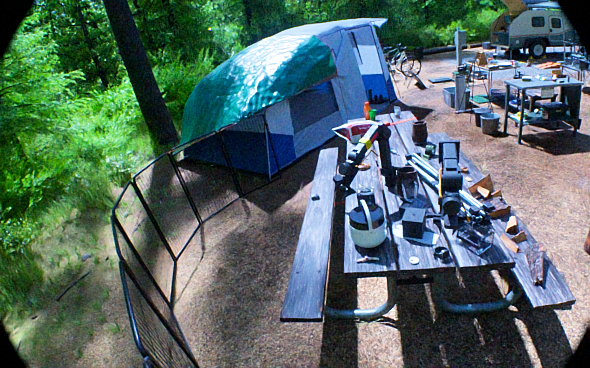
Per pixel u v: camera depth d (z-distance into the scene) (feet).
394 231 4.588
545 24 24.823
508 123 13.348
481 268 3.602
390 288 5.411
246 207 11.797
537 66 23.025
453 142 3.714
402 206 4.858
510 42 26.702
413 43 47.501
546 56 27.018
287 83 13.581
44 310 8.471
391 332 5.609
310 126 15.636
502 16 29.209
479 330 5.116
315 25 17.308
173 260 9.351
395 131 8.678
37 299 8.982
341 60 16.694
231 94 14.702
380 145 5.411
